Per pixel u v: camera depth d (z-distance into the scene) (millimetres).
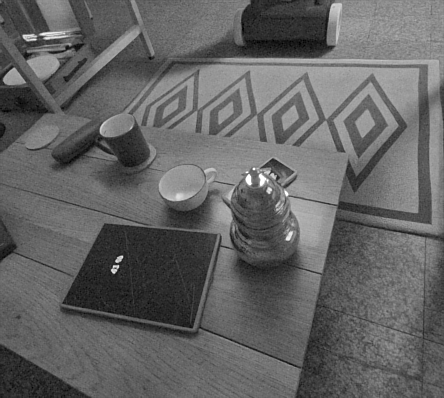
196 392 400
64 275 552
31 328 498
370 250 912
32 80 1301
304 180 590
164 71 1834
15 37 2125
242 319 448
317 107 1365
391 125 1213
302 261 487
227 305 465
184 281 490
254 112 1424
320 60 1602
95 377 434
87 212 641
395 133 1182
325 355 762
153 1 2695
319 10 1541
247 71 1664
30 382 848
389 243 915
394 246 906
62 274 554
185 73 1773
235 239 459
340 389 713
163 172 676
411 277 842
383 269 870
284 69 1610
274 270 486
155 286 493
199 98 1582
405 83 1360
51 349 471
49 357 463
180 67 1829
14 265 587
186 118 1492
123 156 664
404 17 1737
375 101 1320
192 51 1946
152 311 468
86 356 454
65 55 1904
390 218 959
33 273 567
